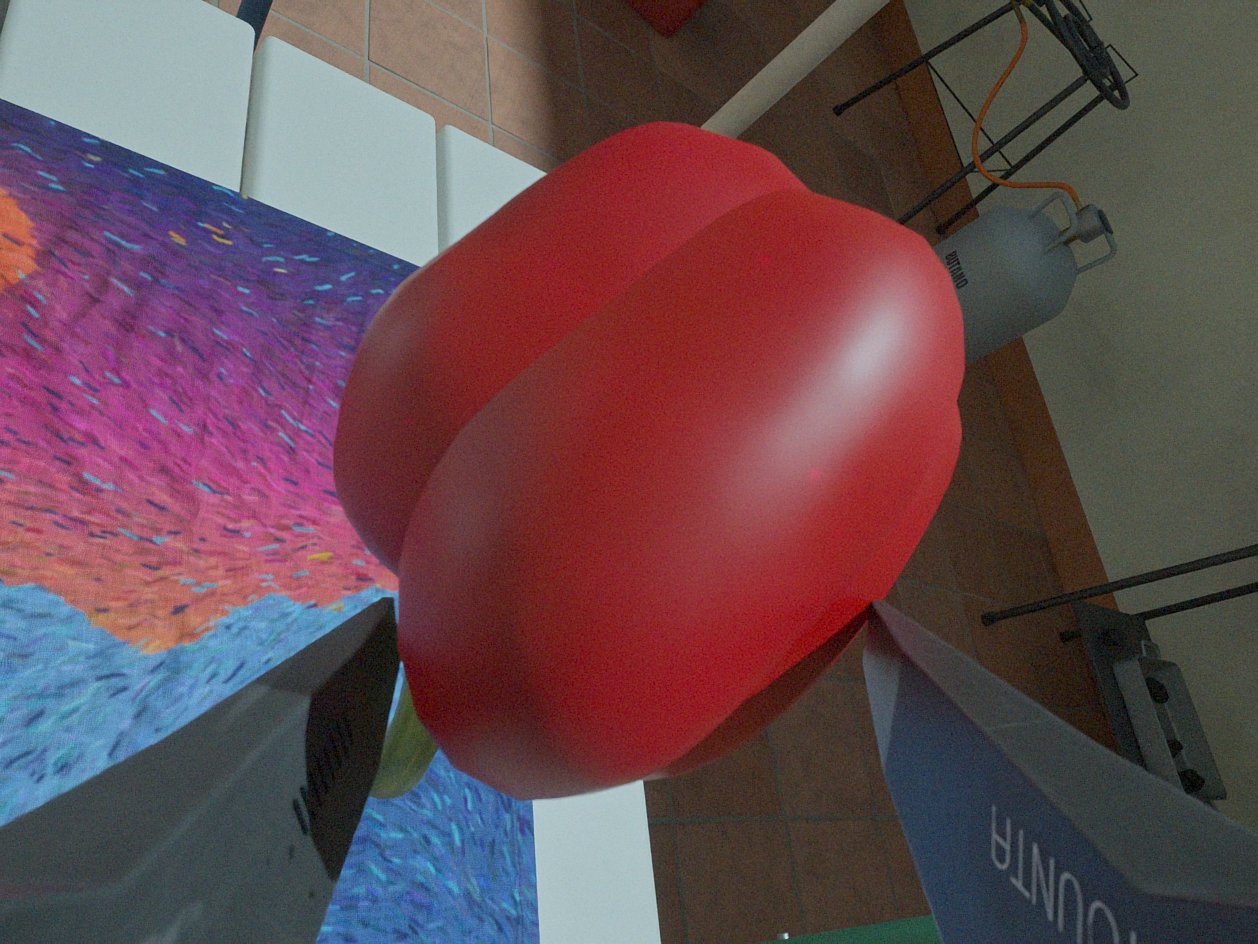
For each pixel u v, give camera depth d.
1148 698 1.986
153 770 0.084
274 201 0.429
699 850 1.380
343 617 0.366
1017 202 2.969
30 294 0.339
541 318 0.105
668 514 0.091
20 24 0.382
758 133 2.520
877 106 3.223
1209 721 2.259
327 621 0.361
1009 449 2.745
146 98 0.407
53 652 0.297
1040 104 2.982
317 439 0.392
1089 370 2.673
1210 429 2.397
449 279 0.109
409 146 0.504
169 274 0.378
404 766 0.133
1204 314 2.469
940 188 2.578
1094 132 2.820
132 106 0.401
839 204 0.115
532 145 1.831
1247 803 2.165
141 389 0.351
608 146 0.117
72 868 0.071
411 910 0.337
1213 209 2.509
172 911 0.076
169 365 0.362
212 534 0.346
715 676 0.095
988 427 2.711
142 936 0.072
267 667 0.339
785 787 1.554
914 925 0.645
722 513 0.093
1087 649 2.039
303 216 0.437
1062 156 2.884
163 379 0.358
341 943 0.317
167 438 0.350
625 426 0.095
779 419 0.096
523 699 0.091
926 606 2.081
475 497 0.097
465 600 0.093
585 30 2.145
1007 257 2.151
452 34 1.805
